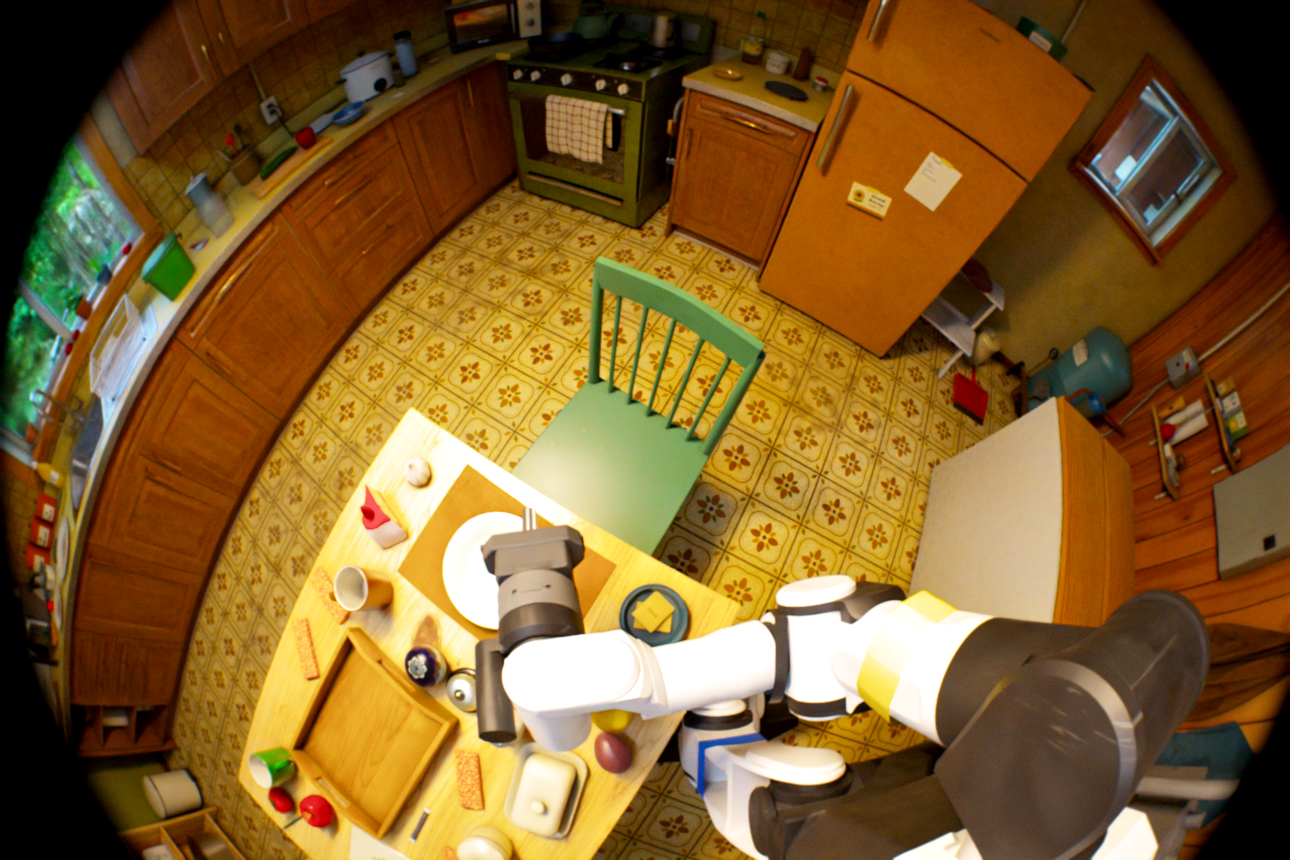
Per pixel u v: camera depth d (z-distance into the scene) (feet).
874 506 5.172
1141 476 3.303
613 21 4.135
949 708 0.519
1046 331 5.319
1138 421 3.598
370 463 4.675
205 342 2.601
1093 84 1.617
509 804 1.632
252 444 3.907
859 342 5.910
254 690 3.175
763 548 4.841
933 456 5.562
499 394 5.212
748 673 1.060
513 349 5.473
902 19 1.876
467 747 1.765
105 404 1.454
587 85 4.136
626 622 2.118
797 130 3.856
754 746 1.614
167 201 1.727
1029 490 3.209
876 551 4.948
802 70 4.020
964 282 5.839
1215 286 1.683
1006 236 4.592
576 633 1.148
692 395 5.474
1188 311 2.430
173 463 2.523
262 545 3.993
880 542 4.997
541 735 0.952
